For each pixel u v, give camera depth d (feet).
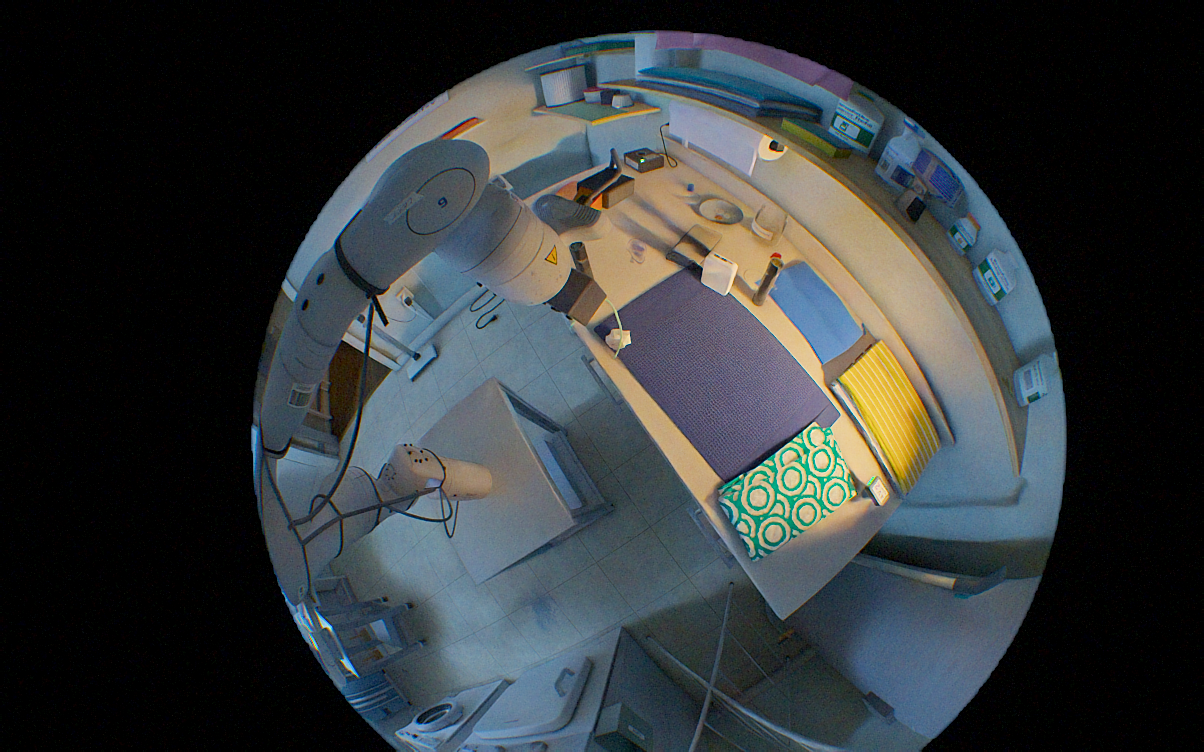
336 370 5.149
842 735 1.787
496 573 2.256
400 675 3.830
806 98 0.728
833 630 2.627
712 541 2.216
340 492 0.653
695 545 4.670
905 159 0.473
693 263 2.125
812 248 2.033
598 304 0.992
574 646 4.361
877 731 1.360
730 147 1.365
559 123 2.649
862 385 1.884
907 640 1.482
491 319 5.166
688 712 3.527
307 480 3.502
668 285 2.089
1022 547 0.793
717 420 1.939
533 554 3.465
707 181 2.331
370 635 3.732
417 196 0.214
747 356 2.009
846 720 2.050
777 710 3.230
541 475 2.390
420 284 3.932
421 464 1.443
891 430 1.840
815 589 1.780
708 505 1.869
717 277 1.924
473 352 5.140
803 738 1.018
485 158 0.269
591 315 1.003
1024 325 0.480
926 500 2.445
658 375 1.978
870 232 1.489
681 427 1.929
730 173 2.086
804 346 2.041
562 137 3.014
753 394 1.968
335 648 1.185
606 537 4.676
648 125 2.242
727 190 2.290
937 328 1.460
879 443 1.829
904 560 3.278
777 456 1.868
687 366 1.992
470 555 2.270
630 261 2.135
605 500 4.399
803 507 1.812
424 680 3.927
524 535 2.313
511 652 4.287
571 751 1.408
